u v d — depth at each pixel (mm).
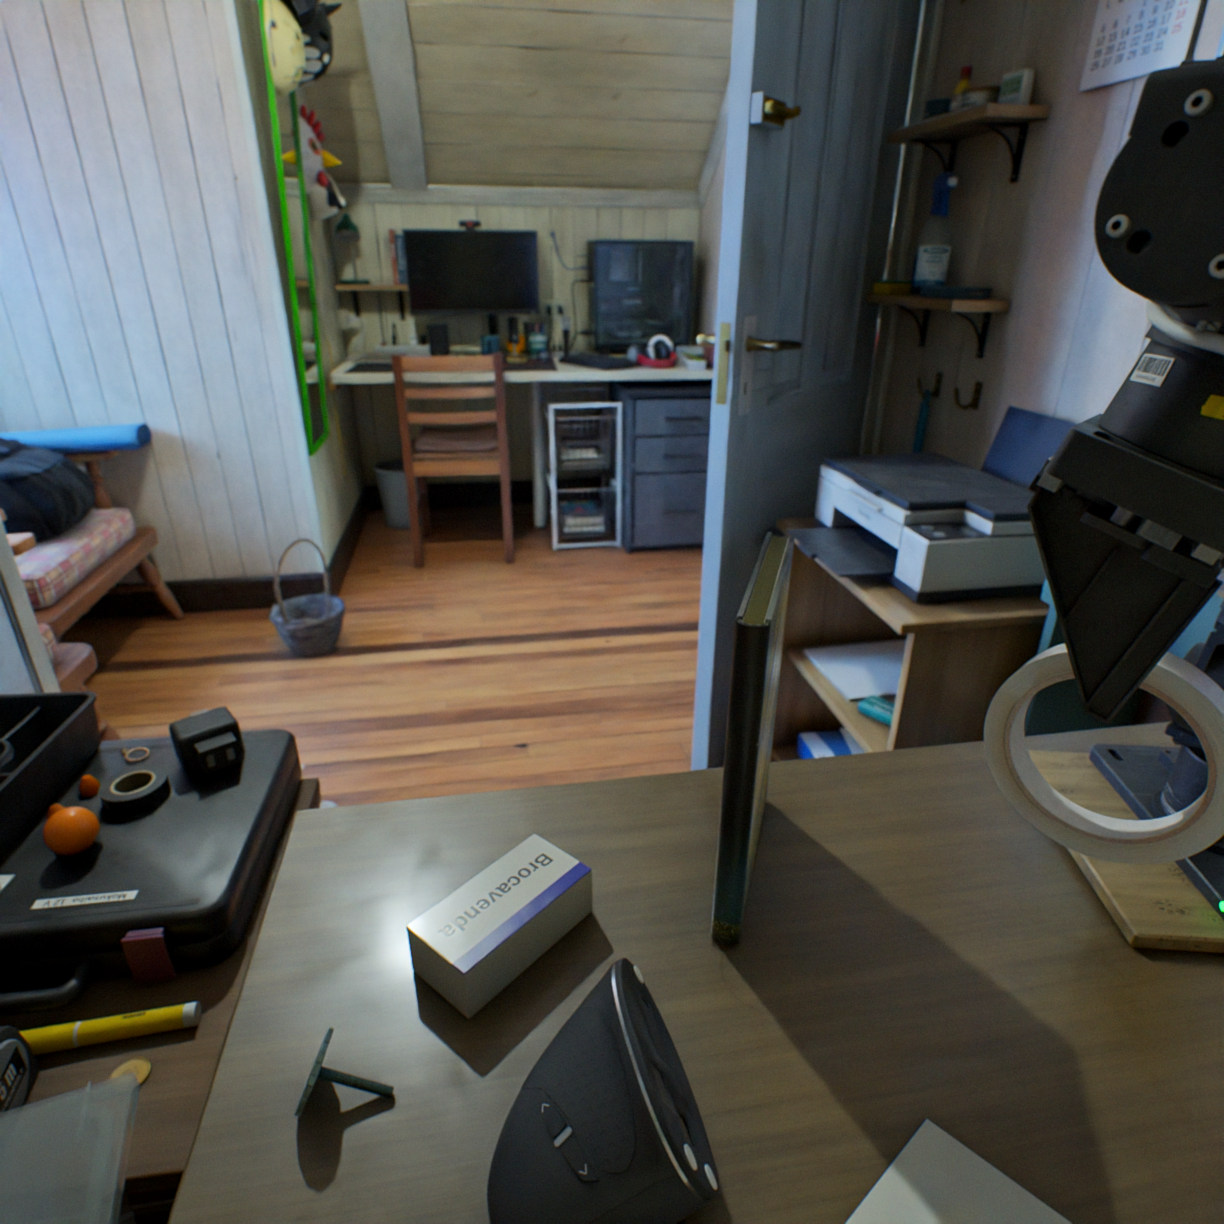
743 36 1208
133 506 2486
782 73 1292
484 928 425
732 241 1327
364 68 2717
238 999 423
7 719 787
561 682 2225
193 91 2075
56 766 723
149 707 2090
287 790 789
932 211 1616
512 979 433
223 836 679
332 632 2334
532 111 2949
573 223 3379
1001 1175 338
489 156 3122
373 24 2538
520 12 2591
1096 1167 347
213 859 653
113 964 604
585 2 2583
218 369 2364
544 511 3468
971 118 1392
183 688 2183
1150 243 226
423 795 1754
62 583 1953
